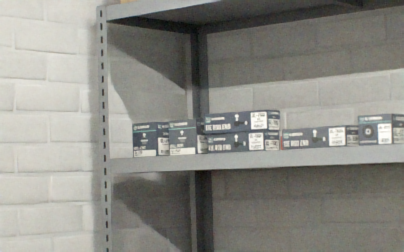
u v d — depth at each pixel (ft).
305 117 9.794
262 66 10.138
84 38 9.677
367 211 9.332
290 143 8.406
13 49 9.010
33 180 9.092
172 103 10.602
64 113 9.439
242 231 10.261
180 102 10.701
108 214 9.386
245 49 10.275
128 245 9.981
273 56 10.063
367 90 9.355
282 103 9.974
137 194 10.118
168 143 9.424
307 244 9.754
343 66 9.526
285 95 9.951
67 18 9.524
